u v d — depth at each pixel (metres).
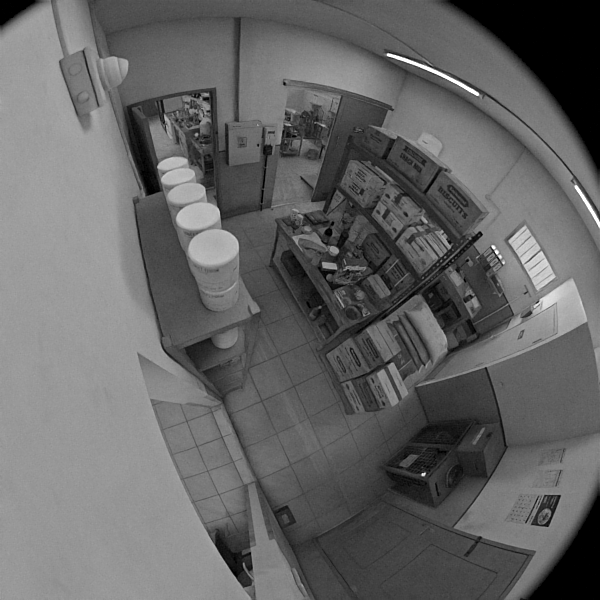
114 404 0.193
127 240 0.502
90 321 0.204
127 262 0.445
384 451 2.072
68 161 0.189
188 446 2.109
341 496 1.896
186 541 0.168
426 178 1.003
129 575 0.071
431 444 1.648
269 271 2.910
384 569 0.781
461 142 1.157
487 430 1.078
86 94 0.168
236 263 0.427
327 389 2.359
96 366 0.187
